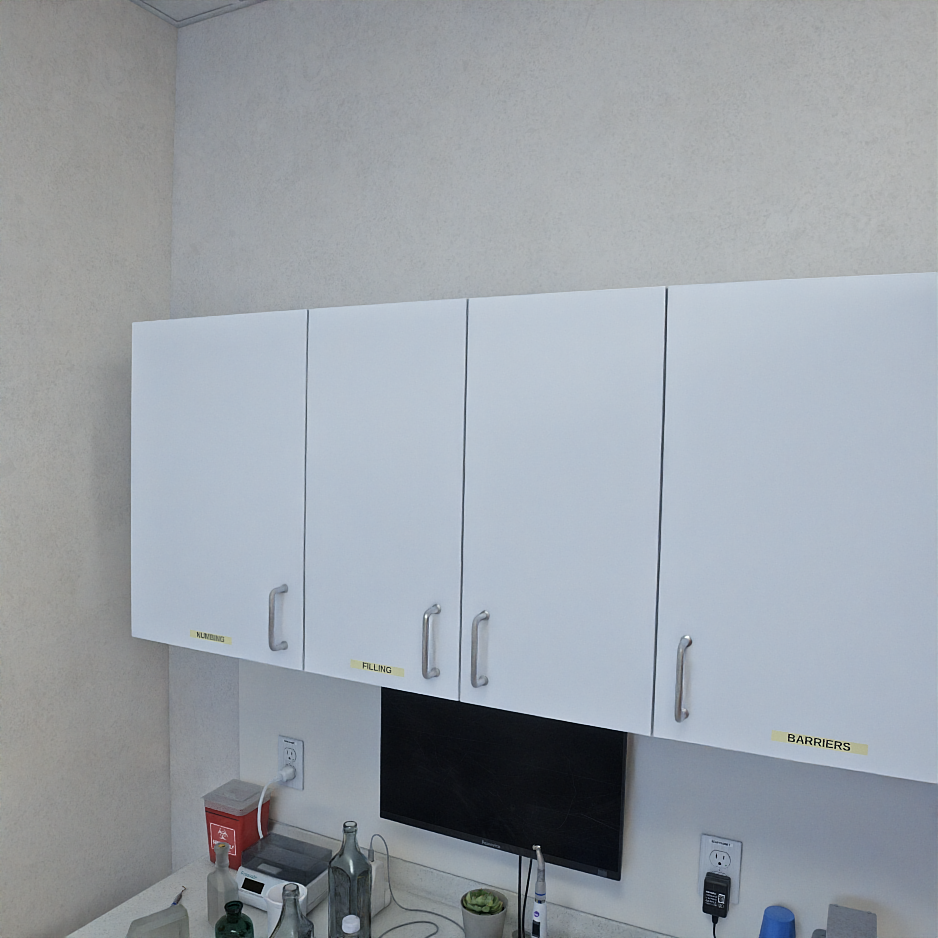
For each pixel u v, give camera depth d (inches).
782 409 39.39
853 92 48.61
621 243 55.66
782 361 39.32
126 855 72.59
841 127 49.01
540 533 45.41
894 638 37.33
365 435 50.58
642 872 55.56
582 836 54.90
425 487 48.71
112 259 69.27
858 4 48.25
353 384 50.89
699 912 53.79
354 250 65.75
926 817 47.34
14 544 61.99
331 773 67.63
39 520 63.93
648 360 42.36
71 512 66.63
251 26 70.23
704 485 41.22
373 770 65.66
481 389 46.84
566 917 58.00
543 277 58.36
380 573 50.35
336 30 66.06
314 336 52.18
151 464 59.34
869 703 37.88
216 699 74.13
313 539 52.66
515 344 45.79
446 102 61.55
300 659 53.44
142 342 59.46
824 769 50.00
